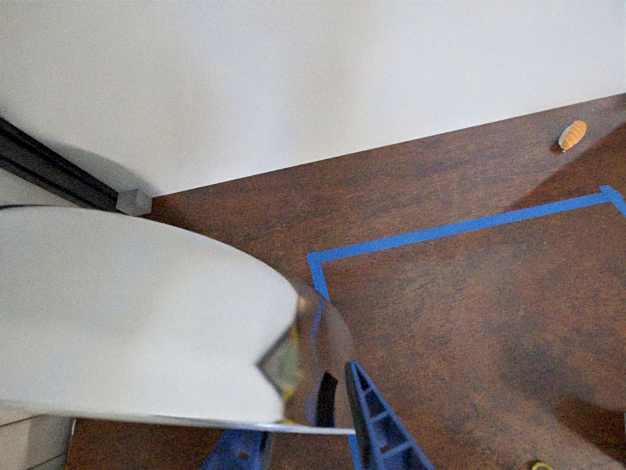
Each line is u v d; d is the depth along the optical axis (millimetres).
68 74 253
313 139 411
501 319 323
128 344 52
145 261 68
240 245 399
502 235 373
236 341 66
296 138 401
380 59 311
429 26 288
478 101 414
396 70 330
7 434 519
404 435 59
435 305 337
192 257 76
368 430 61
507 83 392
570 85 428
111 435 301
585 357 298
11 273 55
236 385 58
